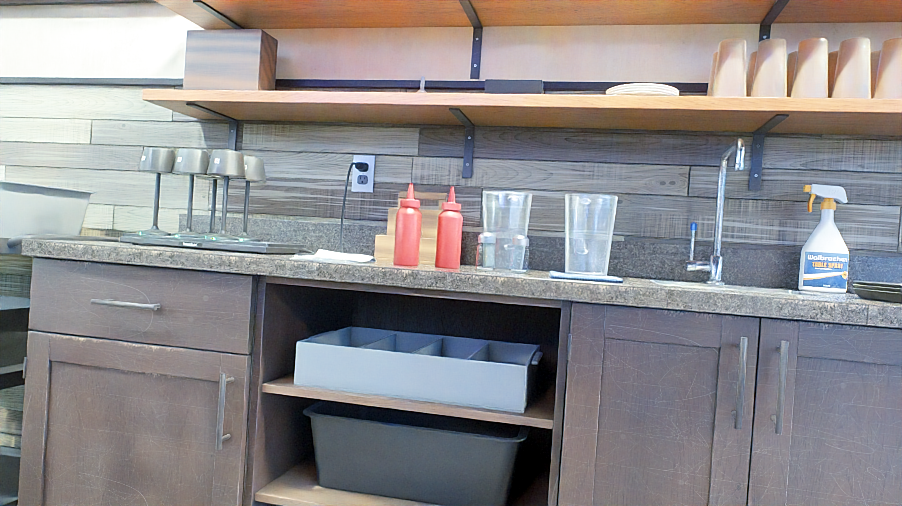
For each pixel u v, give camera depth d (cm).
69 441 153.5
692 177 176.8
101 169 219.7
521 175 187.6
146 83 214.0
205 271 144.7
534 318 185.2
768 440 118.6
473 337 189.1
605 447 125.8
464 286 129.4
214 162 164.8
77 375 153.1
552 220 185.4
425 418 179.3
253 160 176.0
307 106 178.8
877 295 127.5
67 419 153.7
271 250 162.2
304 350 145.7
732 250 172.7
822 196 159.4
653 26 180.5
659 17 174.4
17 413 227.0
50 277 154.0
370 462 147.4
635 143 180.2
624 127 178.3
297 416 164.4
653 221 179.2
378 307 195.7
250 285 142.2
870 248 167.1
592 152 182.8
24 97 226.6
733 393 119.9
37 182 225.6
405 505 144.1
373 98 169.8
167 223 213.7
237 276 142.9
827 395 117.1
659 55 180.1
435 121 188.0
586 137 183.2
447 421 178.0
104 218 219.2
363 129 198.3
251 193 206.9
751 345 119.3
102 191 219.6
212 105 186.6
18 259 227.0
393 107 172.5
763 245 172.8
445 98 165.4
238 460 142.7
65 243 150.7
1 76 230.3
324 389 143.9
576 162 184.1
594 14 175.5
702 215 176.3
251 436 144.3
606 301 123.2
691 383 122.3
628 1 165.0
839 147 168.9
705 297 119.2
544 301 129.9
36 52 227.0
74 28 223.5
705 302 119.2
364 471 148.0
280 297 151.0
